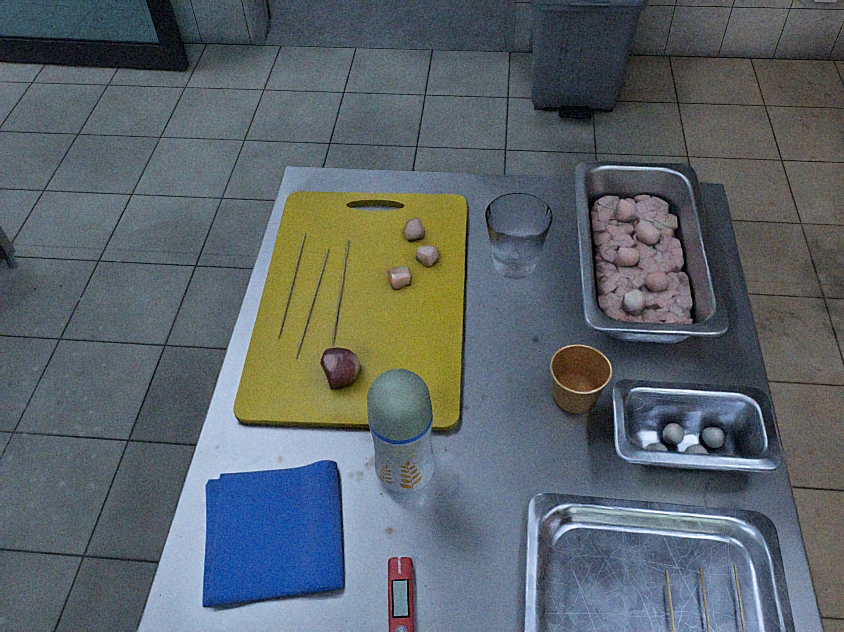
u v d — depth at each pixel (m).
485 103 2.806
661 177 1.159
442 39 3.084
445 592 0.823
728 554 0.840
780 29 2.844
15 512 1.829
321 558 0.831
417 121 2.749
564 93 2.688
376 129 2.726
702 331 0.955
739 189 2.475
